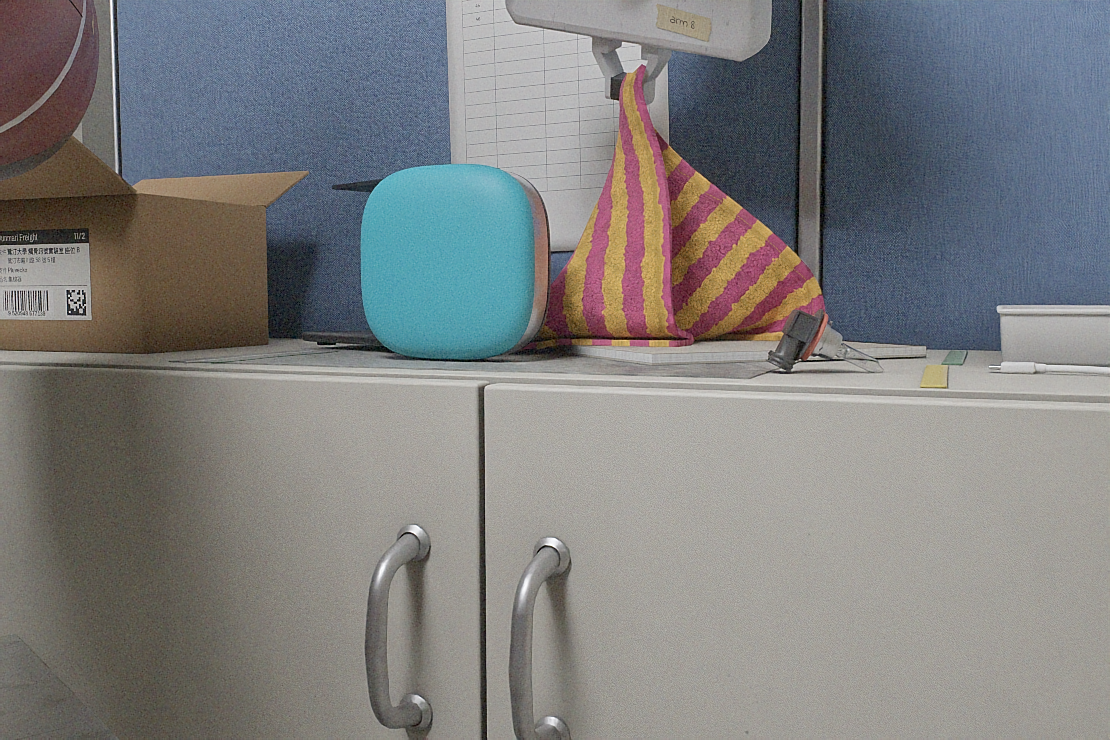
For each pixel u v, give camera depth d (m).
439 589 0.598
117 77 1.159
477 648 0.592
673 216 0.815
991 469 0.484
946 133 0.841
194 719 0.673
